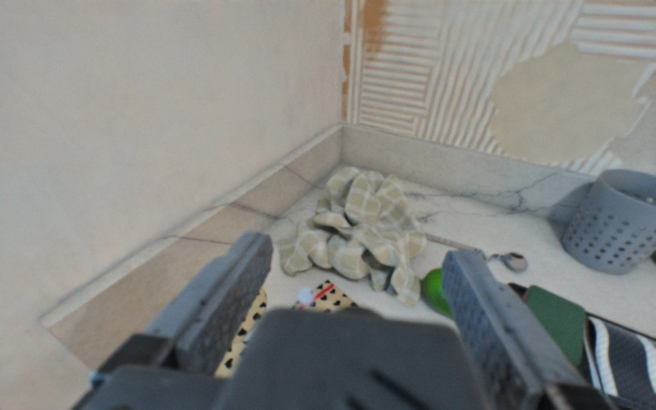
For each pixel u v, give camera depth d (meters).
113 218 0.317
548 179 0.538
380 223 0.546
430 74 0.560
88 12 0.247
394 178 0.585
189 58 0.337
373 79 0.616
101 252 0.317
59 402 0.326
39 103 0.237
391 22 0.545
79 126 0.265
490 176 0.586
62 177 0.266
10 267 0.253
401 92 0.602
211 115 0.388
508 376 0.062
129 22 0.275
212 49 0.360
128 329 0.342
